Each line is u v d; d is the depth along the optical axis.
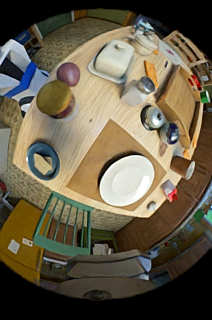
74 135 0.214
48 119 0.192
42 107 0.104
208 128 0.660
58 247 0.265
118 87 0.192
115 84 0.188
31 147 0.186
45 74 0.203
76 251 0.295
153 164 0.272
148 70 0.166
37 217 0.935
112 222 1.469
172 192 0.263
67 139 0.214
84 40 0.493
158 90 0.202
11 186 0.961
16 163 0.205
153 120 0.193
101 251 0.870
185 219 0.575
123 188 0.271
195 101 0.218
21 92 0.153
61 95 0.105
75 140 0.218
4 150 0.729
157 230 0.867
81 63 0.155
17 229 0.489
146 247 0.754
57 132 0.205
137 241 0.992
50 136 0.205
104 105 0.203
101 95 0.194
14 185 0.966
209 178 0.502
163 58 0.150
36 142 0.202
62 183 0.246
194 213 0.503
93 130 0.217
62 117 0.152
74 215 1.269
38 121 0.188
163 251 0.621
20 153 0.200
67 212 1.231
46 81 0.157
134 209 0.332
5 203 0.775
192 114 0.236
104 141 0.227
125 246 1.076
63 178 0.242
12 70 0.070
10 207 0.810
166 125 0.200
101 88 0.188
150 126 0.214
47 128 0.198
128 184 0.269
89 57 0.150
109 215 1.373
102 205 0.293
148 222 1.099
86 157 0.233
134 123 0.226
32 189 1.031
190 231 0.455
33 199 1.084
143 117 0.215
